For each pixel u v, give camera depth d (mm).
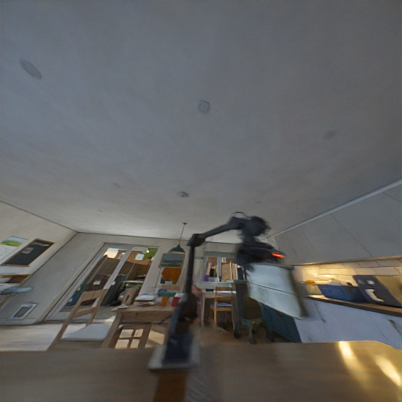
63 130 1024
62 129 1017
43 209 2407
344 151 1105
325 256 1635
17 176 1562
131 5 534
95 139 1085
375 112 842
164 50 639
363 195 1663
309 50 623
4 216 2232
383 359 453
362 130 946
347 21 550
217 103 828
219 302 2747
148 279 3146
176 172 1405
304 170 1315
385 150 1083
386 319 949
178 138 1051
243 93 778
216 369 278
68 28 590
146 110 878
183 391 300
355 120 888
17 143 1146
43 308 2468
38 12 556
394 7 518
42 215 2681
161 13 548
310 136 999
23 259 2614
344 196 1699
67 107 878
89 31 596
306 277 2190
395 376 373
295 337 1779
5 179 1623
